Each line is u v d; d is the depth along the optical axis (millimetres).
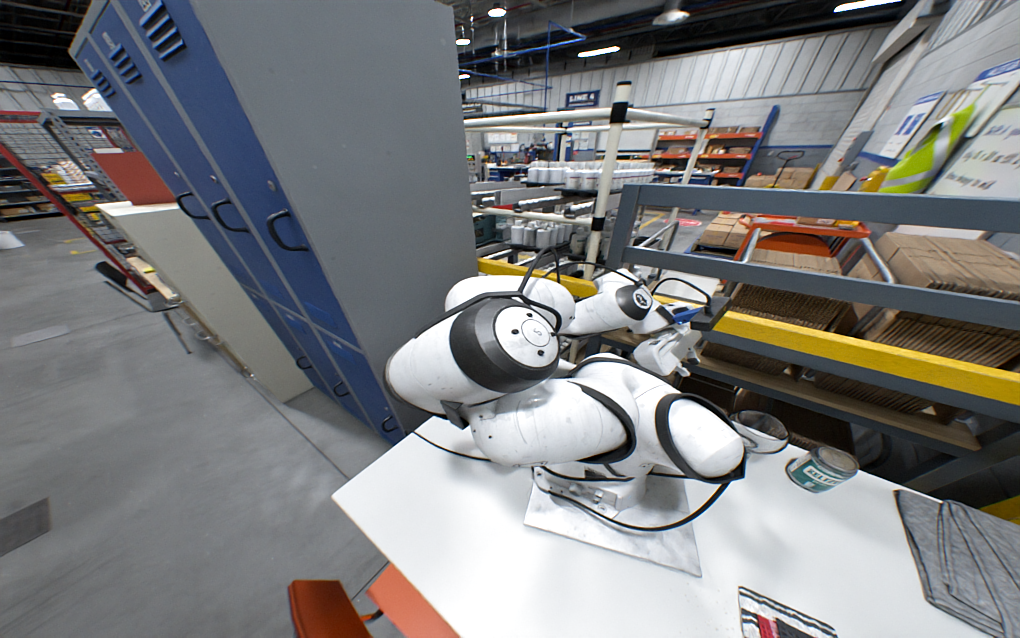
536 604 491
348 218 626
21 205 6987
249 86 441
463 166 800
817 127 6465
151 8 445
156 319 2642
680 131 7789
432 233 812
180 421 1632
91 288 3294
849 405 751
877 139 3459
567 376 526
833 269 830
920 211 514
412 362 283
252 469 1375
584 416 307
